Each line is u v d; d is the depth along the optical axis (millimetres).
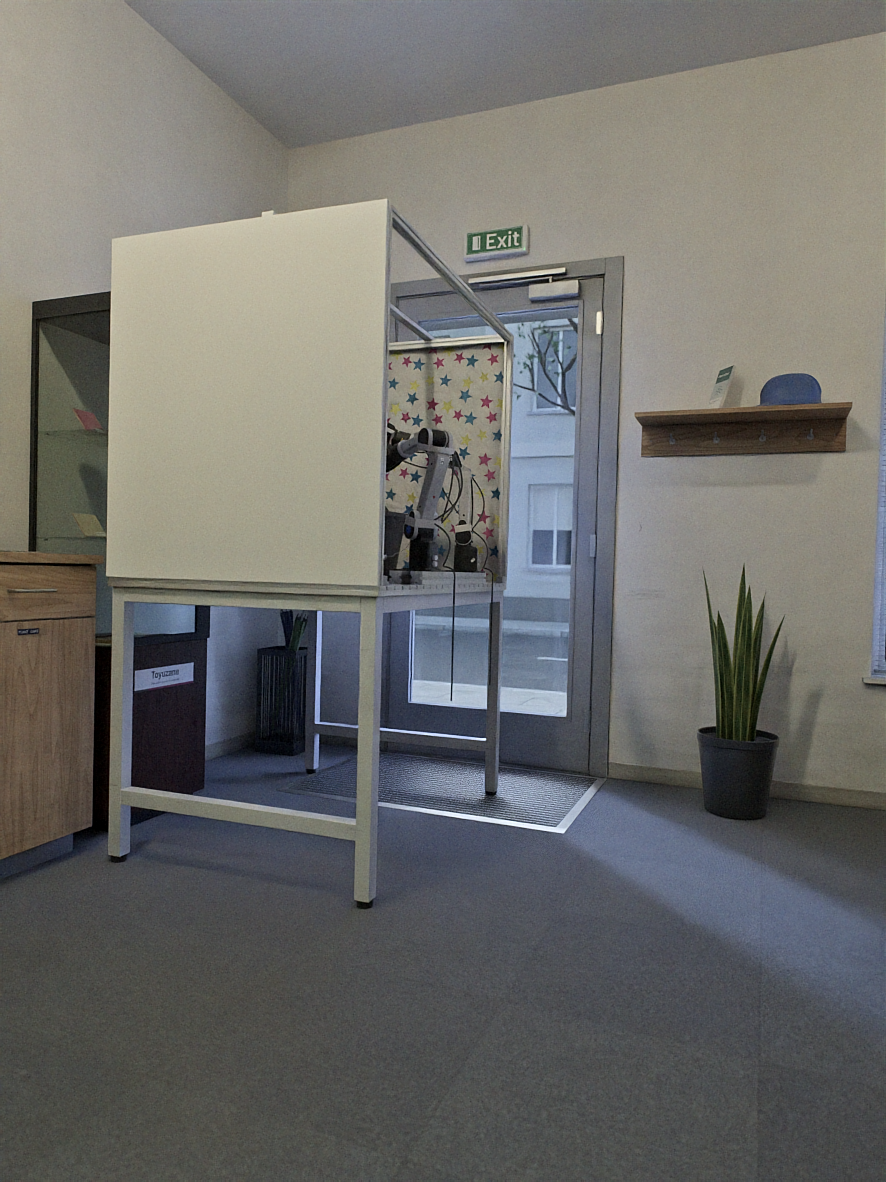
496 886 2320
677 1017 1656
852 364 3227
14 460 2731
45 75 2795
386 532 2829
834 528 3257
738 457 3390
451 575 2670
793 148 3299
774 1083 1447
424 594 2417
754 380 3363
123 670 2408
